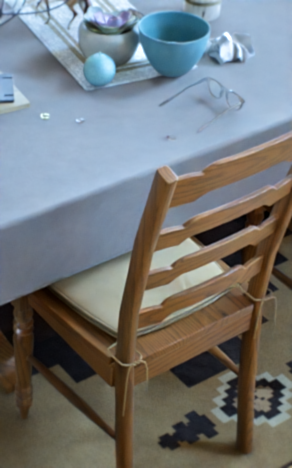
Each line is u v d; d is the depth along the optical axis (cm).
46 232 269.6
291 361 344.4
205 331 281.8
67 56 320.9
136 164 282.1
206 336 284.0
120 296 282.4
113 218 280.8
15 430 317.4
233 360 343.4
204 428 321.7
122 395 274.2
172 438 318.2
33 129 292.2
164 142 290.7
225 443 317.8
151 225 237.3
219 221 252.0
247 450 313.6
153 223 236.5
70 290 284.3
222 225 394.6
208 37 309.7
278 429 322.9
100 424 289.0
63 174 277.6
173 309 266.8
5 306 356.6
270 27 341.5
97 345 274.0
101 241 282.3
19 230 263.6
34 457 310.3
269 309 362.1
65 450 312.8
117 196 277.5
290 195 267.0
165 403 328.3
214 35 335.8
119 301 281.1
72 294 283.3
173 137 292.7
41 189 272.4
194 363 341.6
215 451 315.4
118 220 282.2
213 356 344.3
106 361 272.4
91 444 314.9
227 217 252.8
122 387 272.9
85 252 280.8
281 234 275.7
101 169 280.0
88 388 331.3
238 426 312.3
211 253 259.7
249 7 350.8
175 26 320.2
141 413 324.8
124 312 259.4
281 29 340.9
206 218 247.8
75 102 303.2
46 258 273.7
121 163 282.5
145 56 323.3
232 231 392.3
